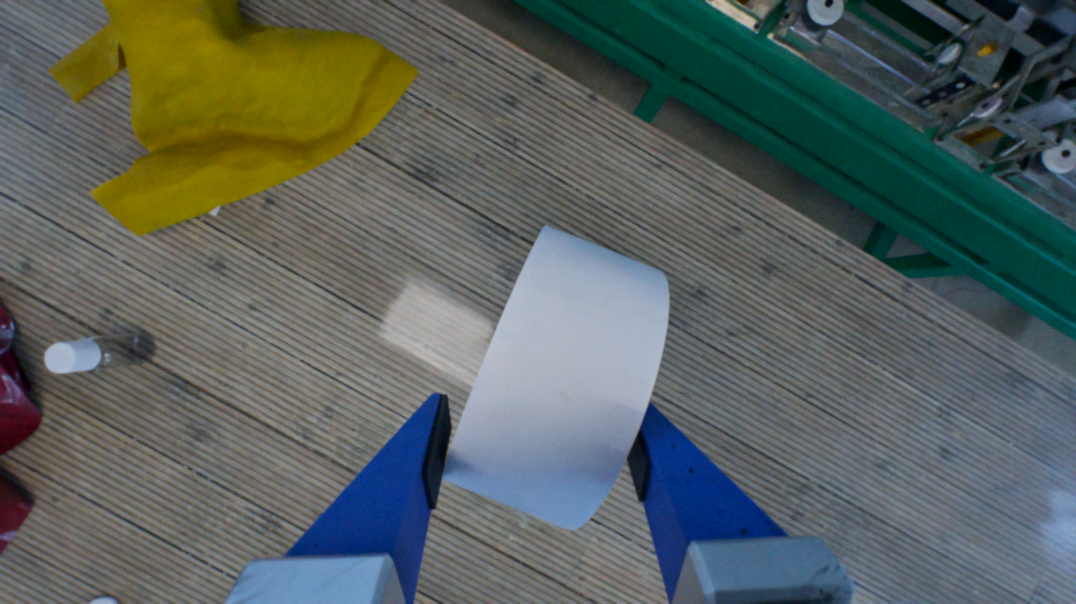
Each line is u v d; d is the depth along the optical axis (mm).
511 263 520
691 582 84
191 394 495
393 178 515
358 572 80
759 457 531
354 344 507
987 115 573
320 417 503
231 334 499
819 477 535
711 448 528
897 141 662
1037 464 552
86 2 500
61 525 483
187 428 494
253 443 498
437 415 129
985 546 545
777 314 537
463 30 524
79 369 414
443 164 519
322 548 88
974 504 546
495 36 526
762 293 537
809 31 605
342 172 512
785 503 532
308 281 506
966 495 546
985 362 552
